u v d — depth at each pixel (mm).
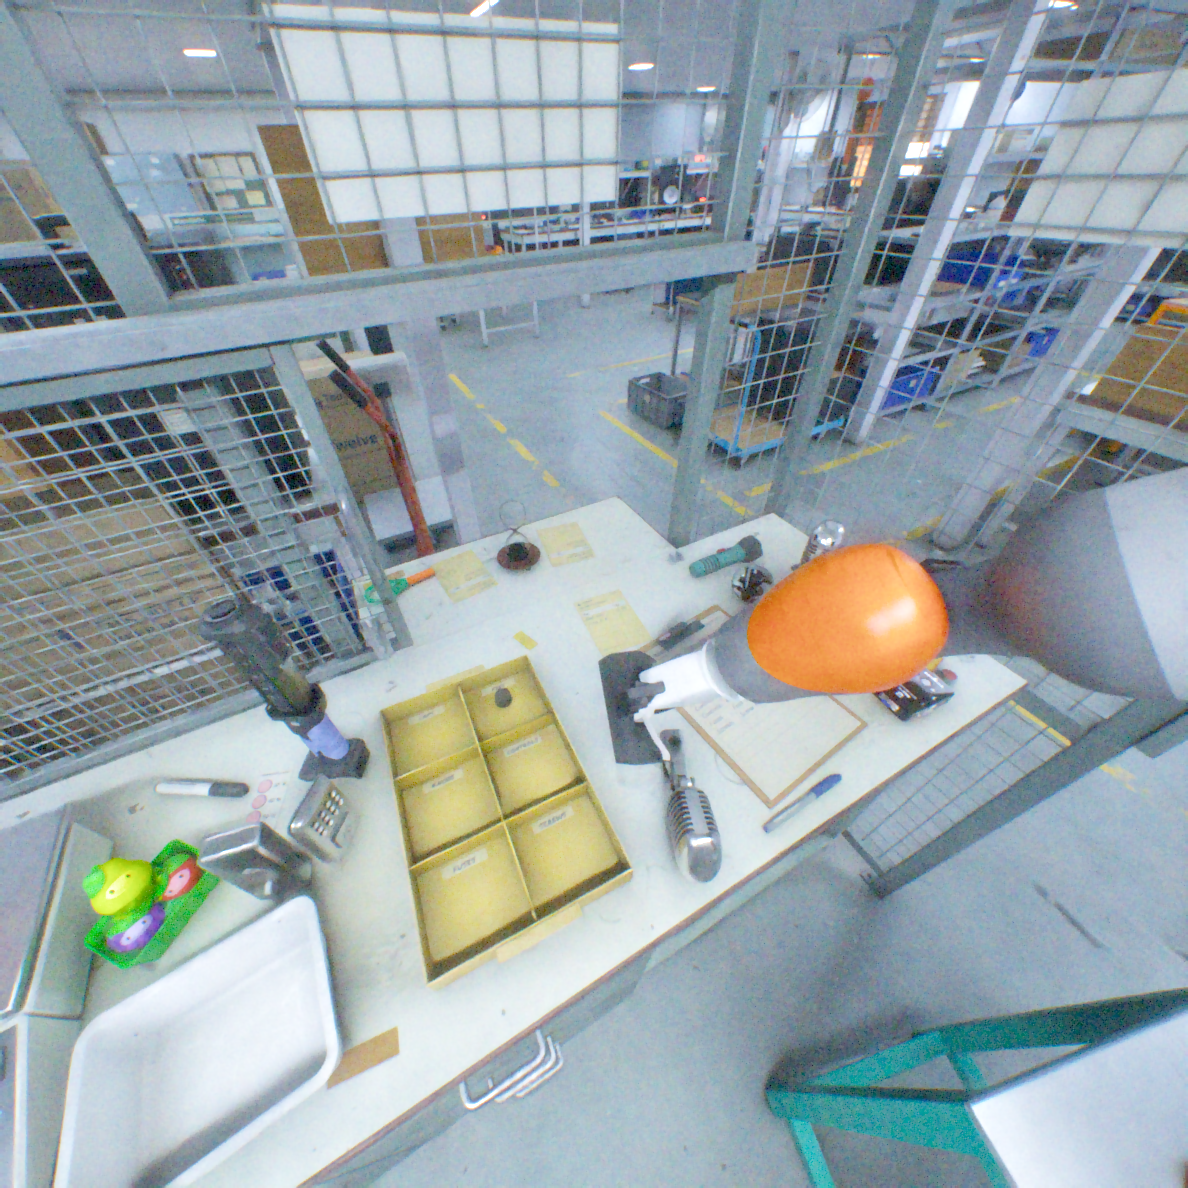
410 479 1430
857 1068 960
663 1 2917
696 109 7412
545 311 6494
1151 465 2913
